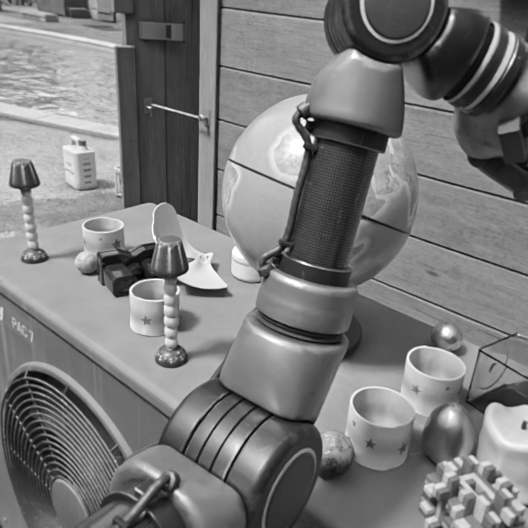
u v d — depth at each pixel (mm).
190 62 1595
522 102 429
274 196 658
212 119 1445
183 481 384
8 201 3275
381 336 863
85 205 3306
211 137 1465
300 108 425
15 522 1233
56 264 1001
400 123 421
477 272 1103
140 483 386
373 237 671
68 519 970
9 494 1212
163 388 721
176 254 700
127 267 939
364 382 760
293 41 1237
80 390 853
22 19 12662
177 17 1530
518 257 1043
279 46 1264
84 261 957
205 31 1381
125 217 1212
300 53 1233
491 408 611
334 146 425
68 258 1024
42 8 14536
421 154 1111
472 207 1073
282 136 666
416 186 713
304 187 445
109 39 10684
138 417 770
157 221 978
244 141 707
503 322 1096
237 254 977
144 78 1541
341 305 441
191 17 1550
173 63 1570
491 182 1038
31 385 933
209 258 1032
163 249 697
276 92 1303
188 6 1535
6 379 1052
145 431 768
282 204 655
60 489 962
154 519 365
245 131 725
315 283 438
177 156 1679
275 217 663
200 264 985
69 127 4745
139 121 1577
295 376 431
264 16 1270
